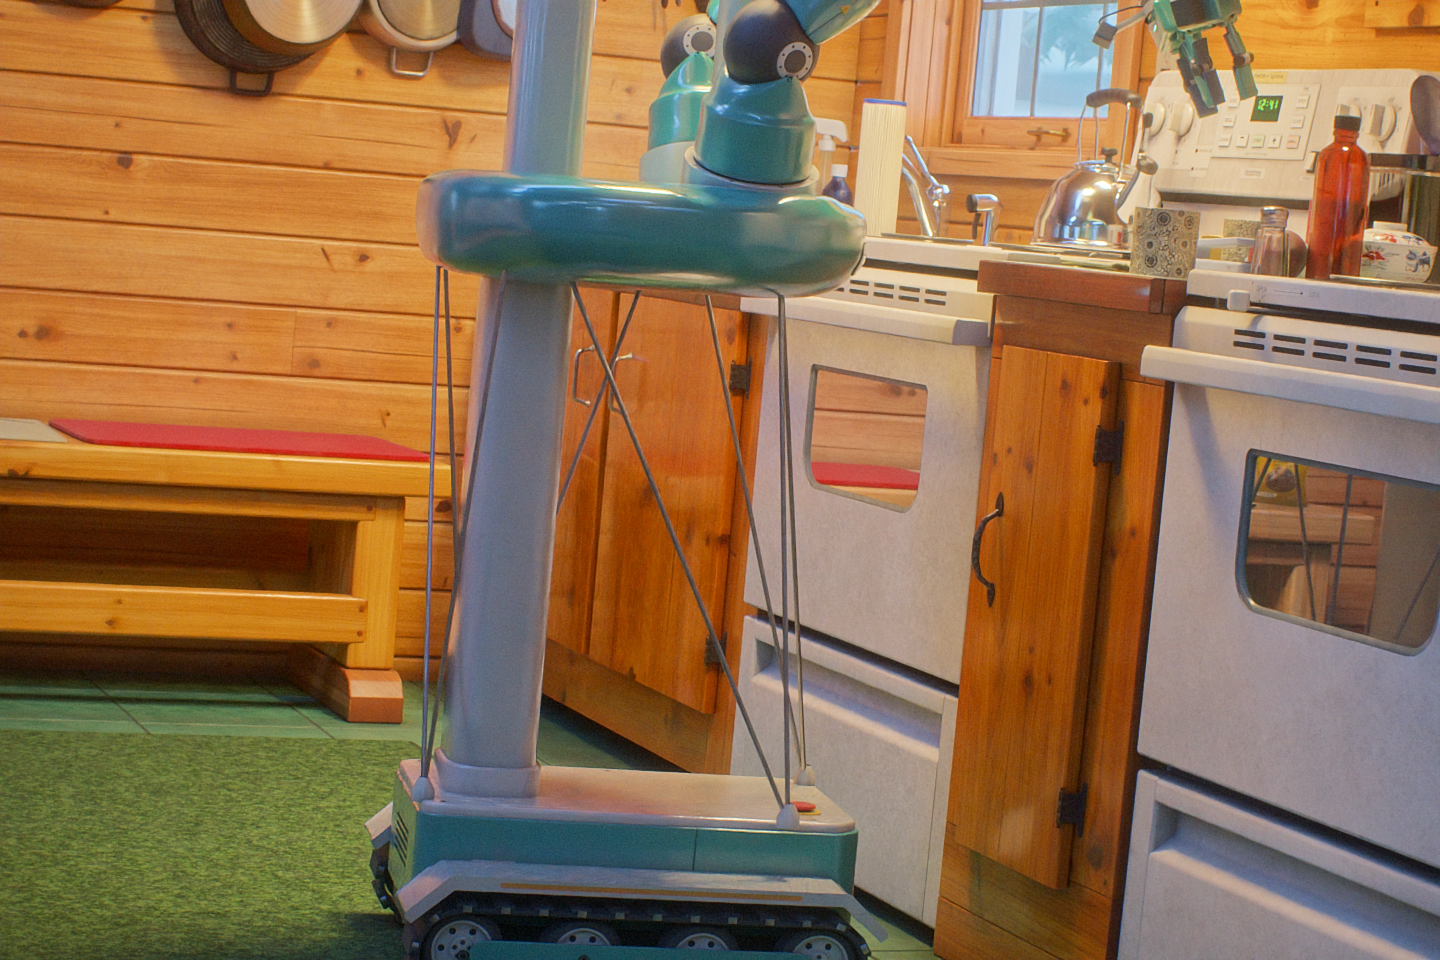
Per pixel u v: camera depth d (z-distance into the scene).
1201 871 3.588
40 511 5.822
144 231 5.834
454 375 6.079
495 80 6.042
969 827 4.055
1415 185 4.134
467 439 3.830
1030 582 3.936
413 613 6.103
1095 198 4.711
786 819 3.769
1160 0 3.987
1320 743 3.361
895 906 4.313
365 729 5.519
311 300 5.963
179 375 5.888
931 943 4.240
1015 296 3.993
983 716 4.035
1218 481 3.583
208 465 5.459
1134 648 3.730
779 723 4.711
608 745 5.580
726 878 3.751
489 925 3.661
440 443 6.085
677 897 3.674
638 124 6.155
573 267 3.602
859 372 4.509
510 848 3.731
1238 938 3.498
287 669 5.977
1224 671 3.550
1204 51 3.903
